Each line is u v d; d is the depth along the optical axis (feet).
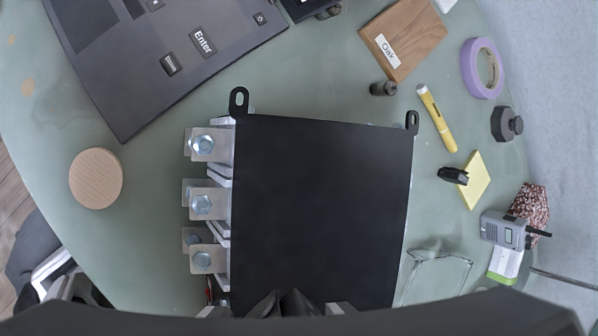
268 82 1.327
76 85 1.022
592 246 1.963
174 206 1.244
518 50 1.856
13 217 2.802
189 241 1.136
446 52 1.693
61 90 0.997
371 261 1.156
